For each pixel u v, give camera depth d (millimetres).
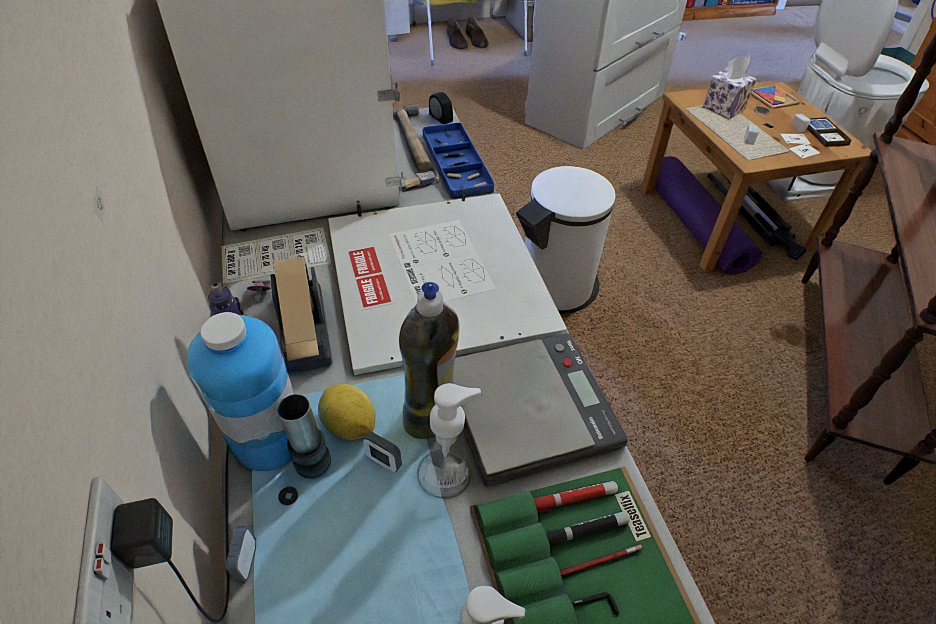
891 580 1455
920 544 1518
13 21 503
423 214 1238
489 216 1236
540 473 862
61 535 440
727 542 1527
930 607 1406
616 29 2449
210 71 971
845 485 1637
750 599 1428
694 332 2021
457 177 1346
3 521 372
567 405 903
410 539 790
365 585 747
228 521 804
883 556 1497
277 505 820
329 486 840
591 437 866
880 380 1386
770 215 2340
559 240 1836
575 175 1880
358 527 801
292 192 1180
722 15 3939
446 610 731
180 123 1129
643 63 2806
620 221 2423
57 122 569
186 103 1216
